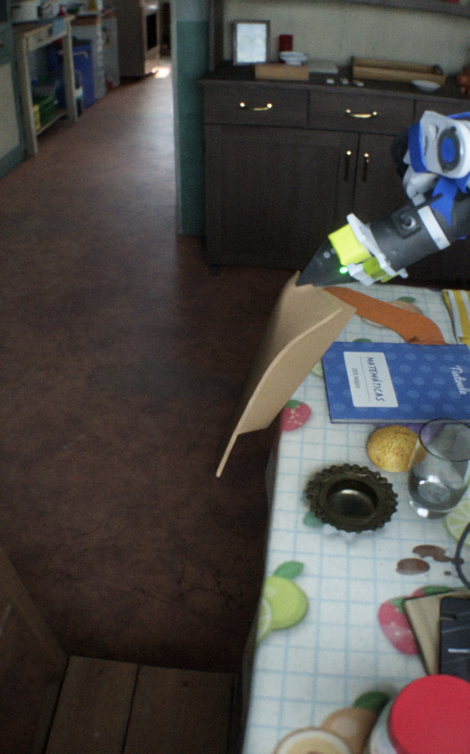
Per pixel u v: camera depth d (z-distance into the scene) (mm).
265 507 1743
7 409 2052
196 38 2519
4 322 2468
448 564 686
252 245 2624
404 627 623
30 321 2474
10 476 1814
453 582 666
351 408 887
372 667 587
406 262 601
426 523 735
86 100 5110
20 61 3694
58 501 1746
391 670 584
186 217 3041
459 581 667
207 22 2471
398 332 1053
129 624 1443
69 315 2508
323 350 872
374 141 2291
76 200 3462
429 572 678
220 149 2384
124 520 1698
